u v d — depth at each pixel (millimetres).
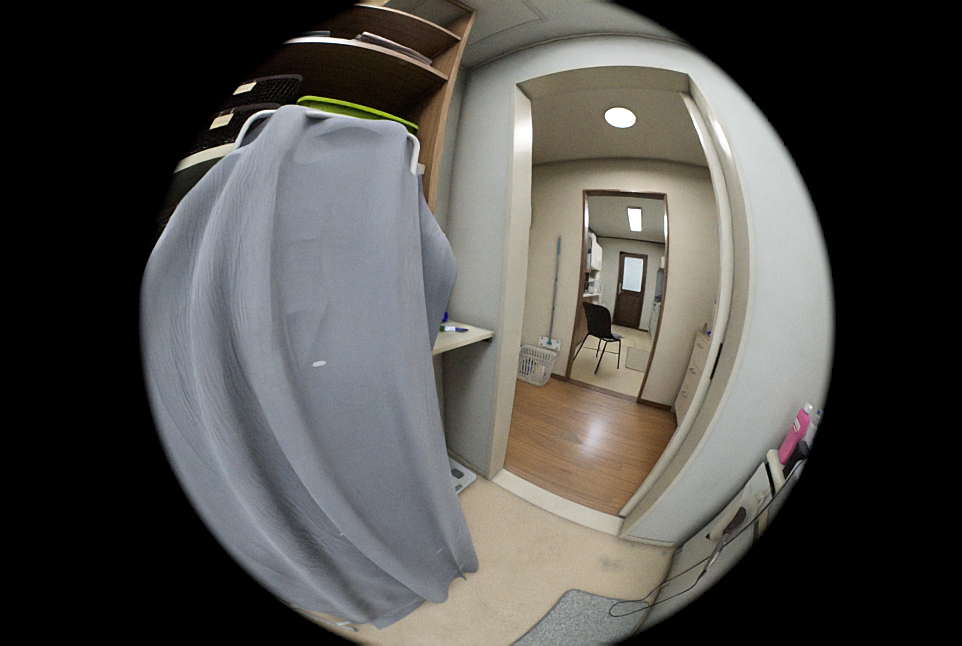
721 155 227
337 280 227
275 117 70
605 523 635
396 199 240
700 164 872
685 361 1389
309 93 175
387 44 149
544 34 280
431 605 250
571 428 1454
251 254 114
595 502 787
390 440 287
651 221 2918
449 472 398
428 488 301
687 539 280
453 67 281
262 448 129
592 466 1057
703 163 830
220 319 95
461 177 814
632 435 1285
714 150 254
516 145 635
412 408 284
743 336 286
